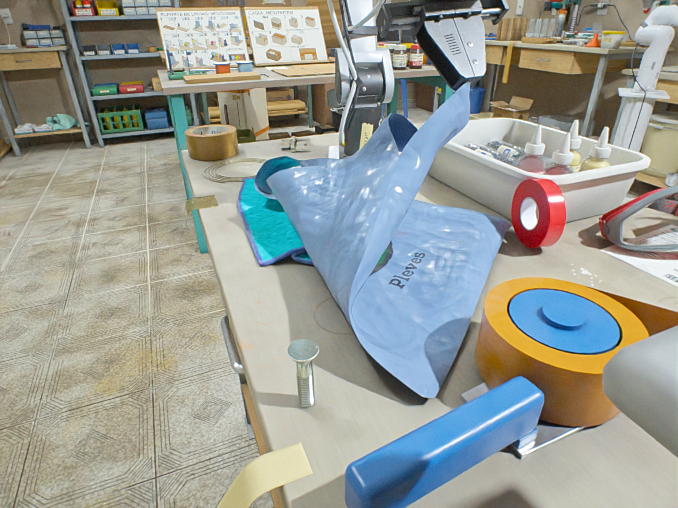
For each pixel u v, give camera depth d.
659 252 0.488
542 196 0.463
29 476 1.095
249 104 3.284
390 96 0.731
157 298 1.795
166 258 2.092
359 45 0.712
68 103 4.004
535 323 0.297
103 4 3.663
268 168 0.633
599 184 0.540
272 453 0.270
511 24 3.186
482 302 0.409
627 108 2.230
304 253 0.490
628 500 0.240
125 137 4.239
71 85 3.615
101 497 1.046
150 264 2.043
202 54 2.220
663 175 2.556
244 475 0.264
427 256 0.469
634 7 2.854
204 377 1.398
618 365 0.056
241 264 0.478
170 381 1.384
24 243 2.252
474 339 0.363
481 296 0.418
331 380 0.324
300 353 0.278
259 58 2.320
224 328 0.499
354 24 0.707
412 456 0.217
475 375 0.327
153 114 3.988
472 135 0.773
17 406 1.297
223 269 0.469
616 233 0.484
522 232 0.509
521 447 0.267
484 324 0.309
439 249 0.475
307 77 1.917
